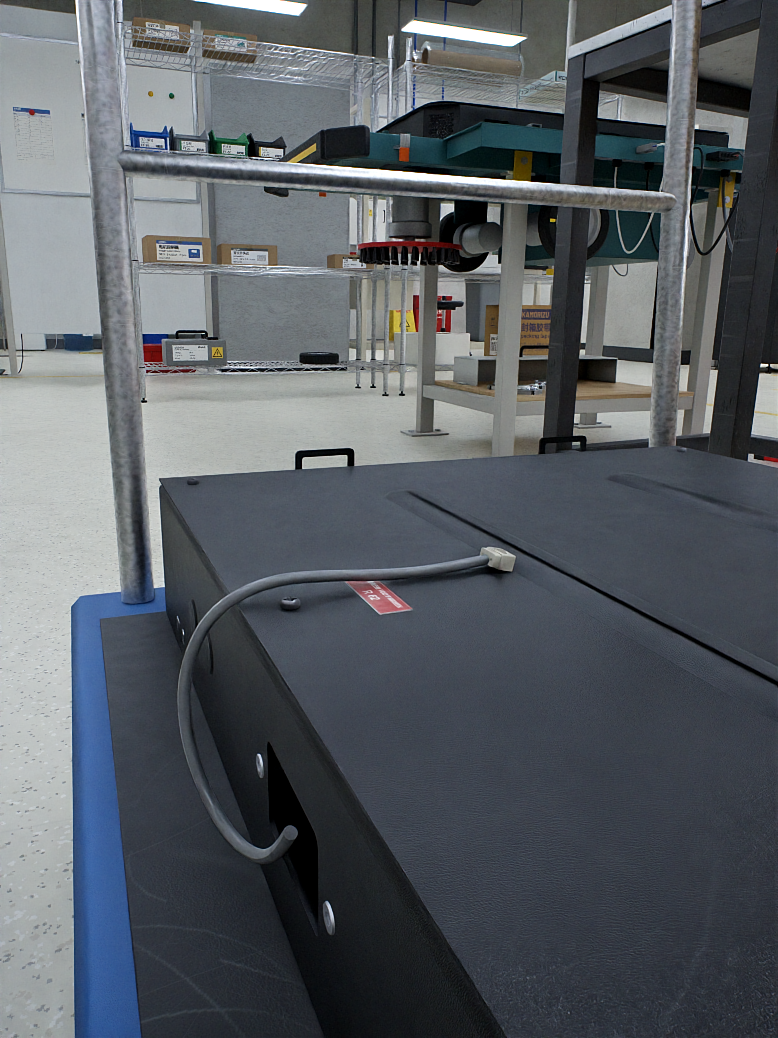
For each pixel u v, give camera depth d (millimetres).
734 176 2247
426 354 2633
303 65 8033
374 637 283
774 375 5597
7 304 4647
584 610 310
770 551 392
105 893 307
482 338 5953
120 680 476
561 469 591
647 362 6895
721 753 211
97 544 1406
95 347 7977
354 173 610
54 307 4746
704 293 2327
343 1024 218
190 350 3652
